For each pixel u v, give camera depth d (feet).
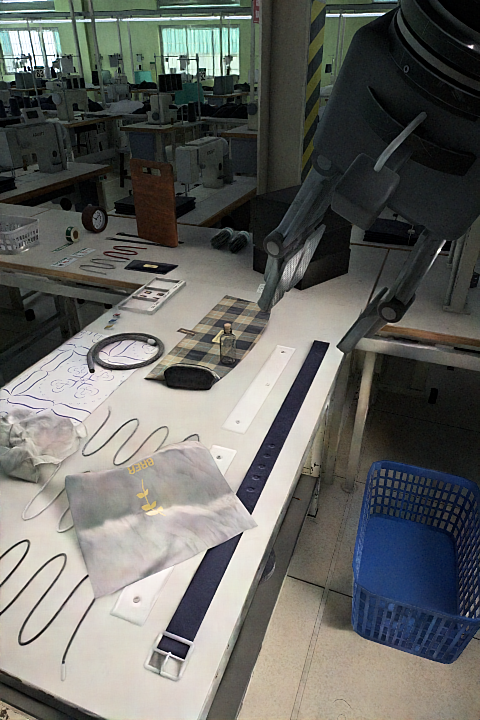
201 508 2.655
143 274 5.929
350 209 0.792
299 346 4.154
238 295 5.027
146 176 6.472
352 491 6.261
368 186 0.763
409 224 7.328
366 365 5.276
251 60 18.828
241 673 3.804
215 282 5.727
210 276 5.880
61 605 2.190
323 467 6.620
